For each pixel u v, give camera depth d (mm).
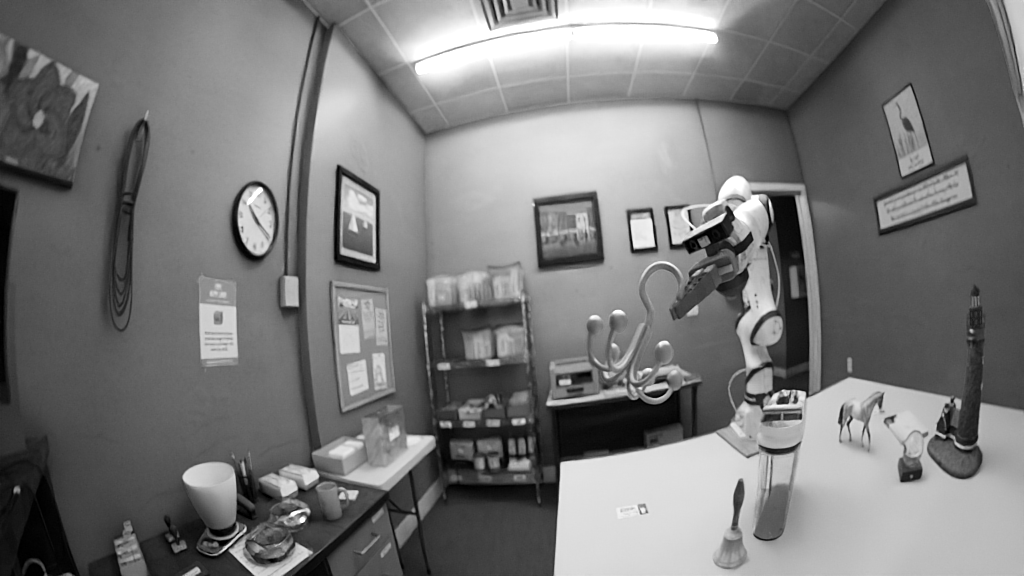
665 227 2789
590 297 2848
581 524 763
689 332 2724
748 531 517
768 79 2233
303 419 1311
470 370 2950
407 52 1983
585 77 2573
